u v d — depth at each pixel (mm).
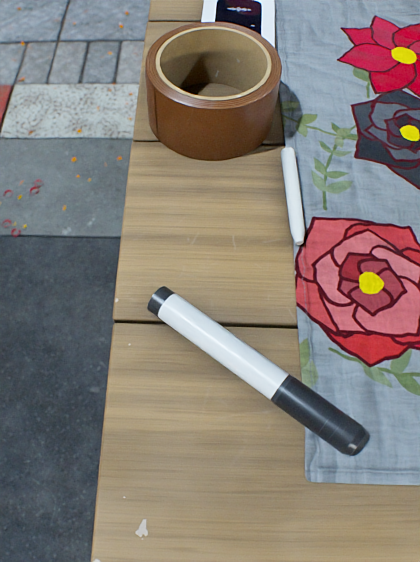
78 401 1092
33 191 1330
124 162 1367
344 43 418
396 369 295
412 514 261
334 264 325
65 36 1606
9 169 1364
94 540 259
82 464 1036
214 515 263
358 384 291
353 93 391
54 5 1683
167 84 329
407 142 369
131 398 291
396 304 313
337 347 301
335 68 404
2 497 1008
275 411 286
